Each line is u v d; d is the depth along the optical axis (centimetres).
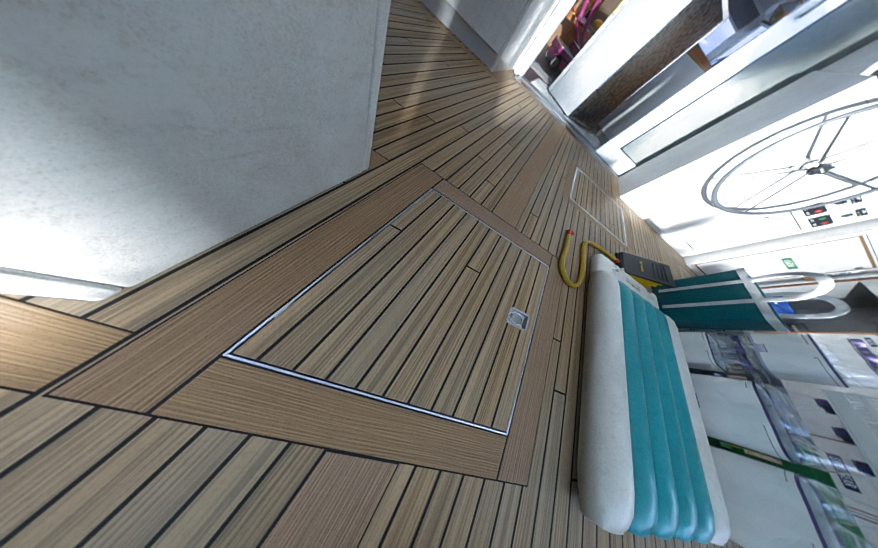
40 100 11.1
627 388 50.5
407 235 44.6
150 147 15.8
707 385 70.4
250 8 14.6
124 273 21.1
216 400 22.9
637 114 214.7
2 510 15.7
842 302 71.5
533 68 182.0
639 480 39.6
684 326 94.0
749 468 54.6
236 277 27.9
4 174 11.8
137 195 17.3
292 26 17.1
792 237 140.3
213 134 18.3
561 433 44.3
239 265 28.5
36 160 12.3
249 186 25.2
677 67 187.0
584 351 58.0
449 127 71.2
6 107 10.5
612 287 66.8
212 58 14.9
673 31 122.4
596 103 162.8
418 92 70.0
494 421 37.9
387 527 25.7
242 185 24.3
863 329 153.0
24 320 19.2
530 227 72.0
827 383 58.5
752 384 63.9
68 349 19.7
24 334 18.9
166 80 14.0
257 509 21.4
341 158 35.4
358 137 34.8
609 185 154.3
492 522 31.5
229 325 25.7
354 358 30.9
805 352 61.1
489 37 107.3
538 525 34.6
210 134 18.2
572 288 70.0
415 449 30.3
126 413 19.9
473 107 87.6
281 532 21.6
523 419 41.1
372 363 31.8
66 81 11.3
